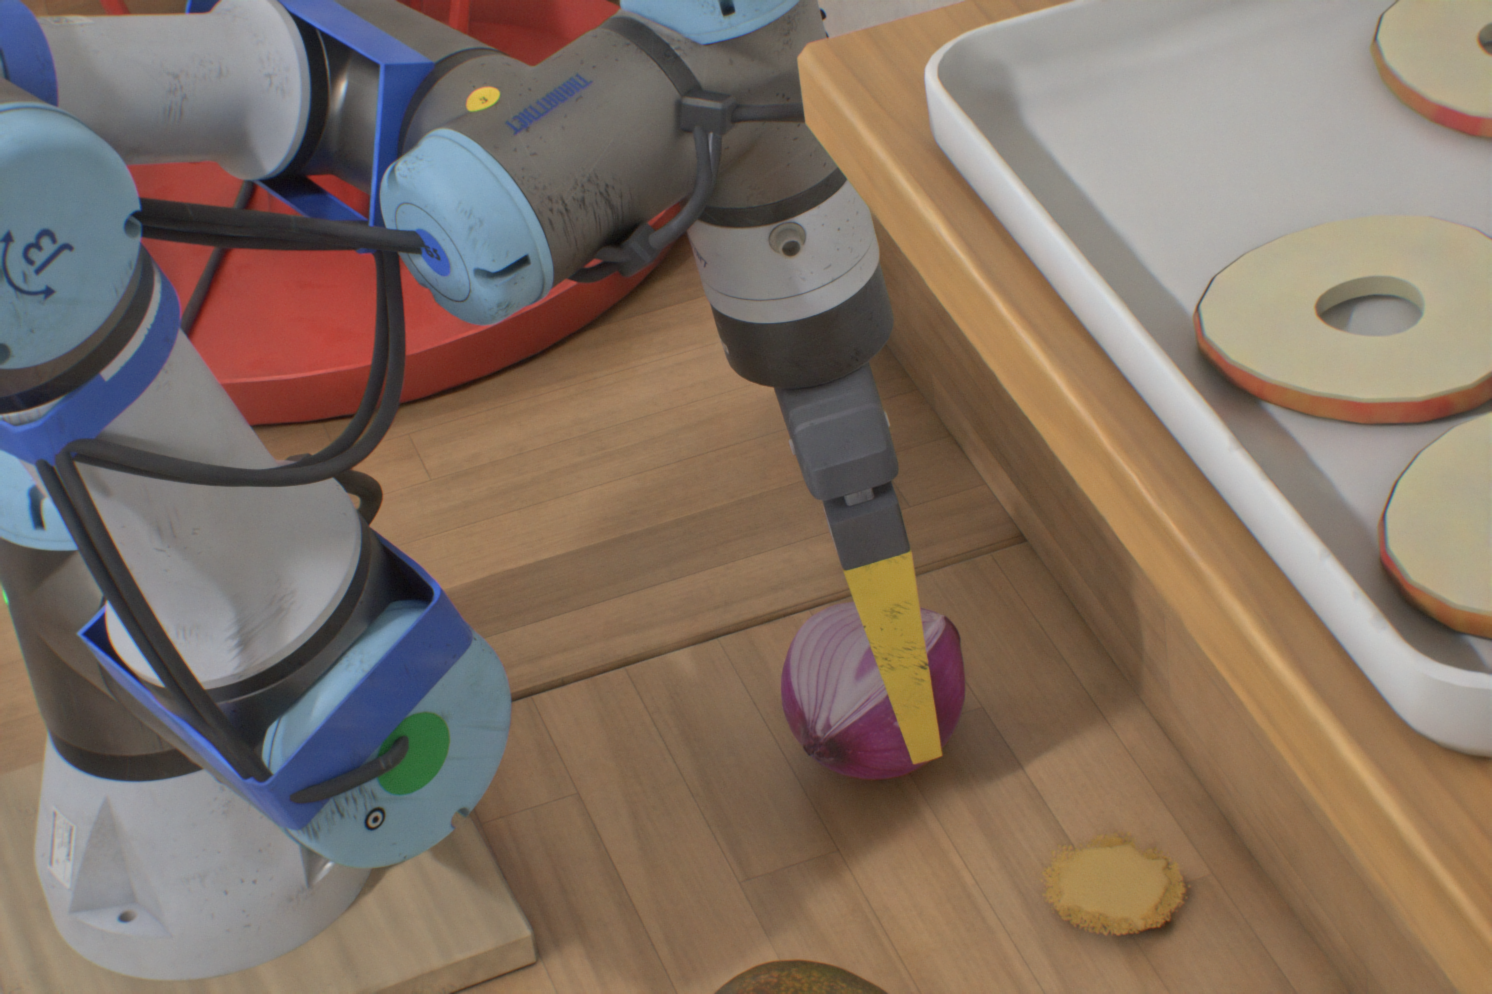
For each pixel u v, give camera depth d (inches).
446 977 53.08
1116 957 52.23
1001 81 32.70
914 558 60.35
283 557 45.67
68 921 53.64
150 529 44.42
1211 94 32.35
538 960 53.70
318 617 45.81
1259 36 33.06
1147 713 56.46
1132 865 52.98
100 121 46.24
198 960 53.07
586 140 46.27
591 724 57.94
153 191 72.68
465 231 45.58
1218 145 31.64
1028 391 30.14
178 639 45.76
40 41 45.35
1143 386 28.49
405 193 46.16
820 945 53.21
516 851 55.71
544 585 61.02
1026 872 53.91
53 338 41.28
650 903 54.39
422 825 47.97
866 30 34.28
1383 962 49.23
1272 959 51.79
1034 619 58.67
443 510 63.10
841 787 55.97
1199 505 27.75
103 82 46.14
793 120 47.24
